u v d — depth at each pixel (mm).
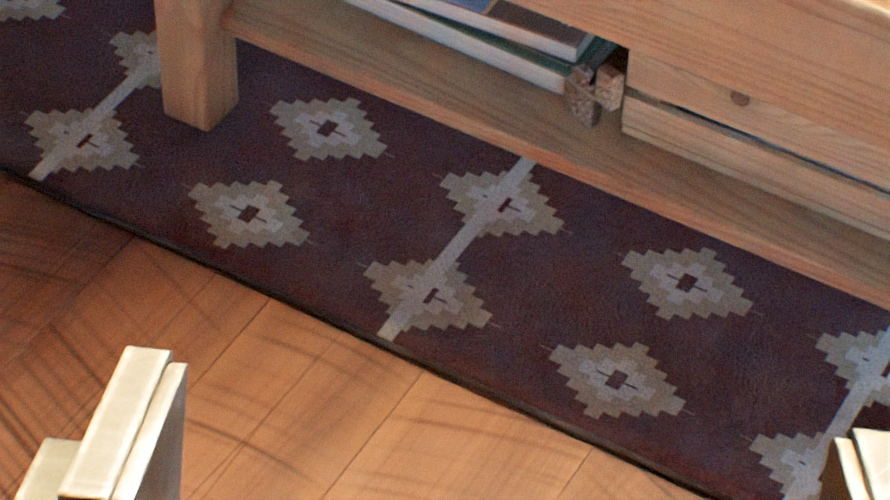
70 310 1937
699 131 1862
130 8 2224
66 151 2073
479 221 2019
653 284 1968
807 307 1952
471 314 1935
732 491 1803
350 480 1810
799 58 1644
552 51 1940
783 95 1677
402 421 1856
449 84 1957
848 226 1841
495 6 1958
